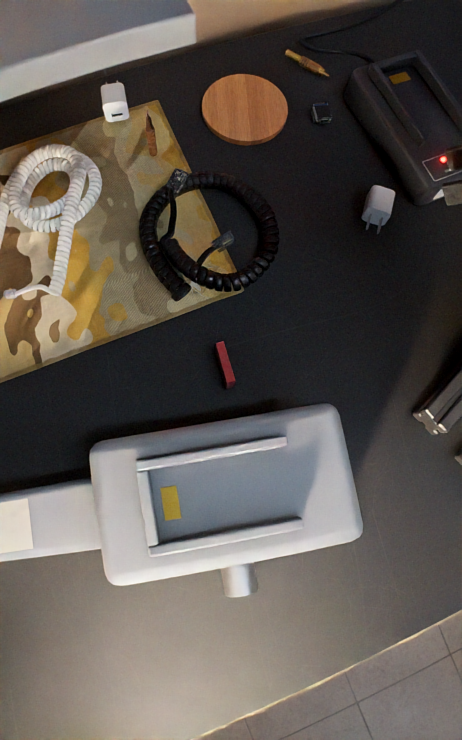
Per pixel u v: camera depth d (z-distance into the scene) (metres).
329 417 0.349
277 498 0.334
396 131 0.470
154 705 0.378
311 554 0.412
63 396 0.434
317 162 0.502
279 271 0.471
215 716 0.378
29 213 0.444
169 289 0.452
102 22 0.228
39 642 0.385
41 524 0.356
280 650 0.392
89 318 0.451
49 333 0.446
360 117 0.508
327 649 0.394
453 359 0.458
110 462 0.335
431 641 1.222
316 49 0.534
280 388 0.444
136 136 0.499
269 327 0.457
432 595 0.407
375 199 0.464
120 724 0.373
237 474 0.337
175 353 0.448
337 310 0.464
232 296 0.463
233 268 0.468
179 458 0.324
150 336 0.450
